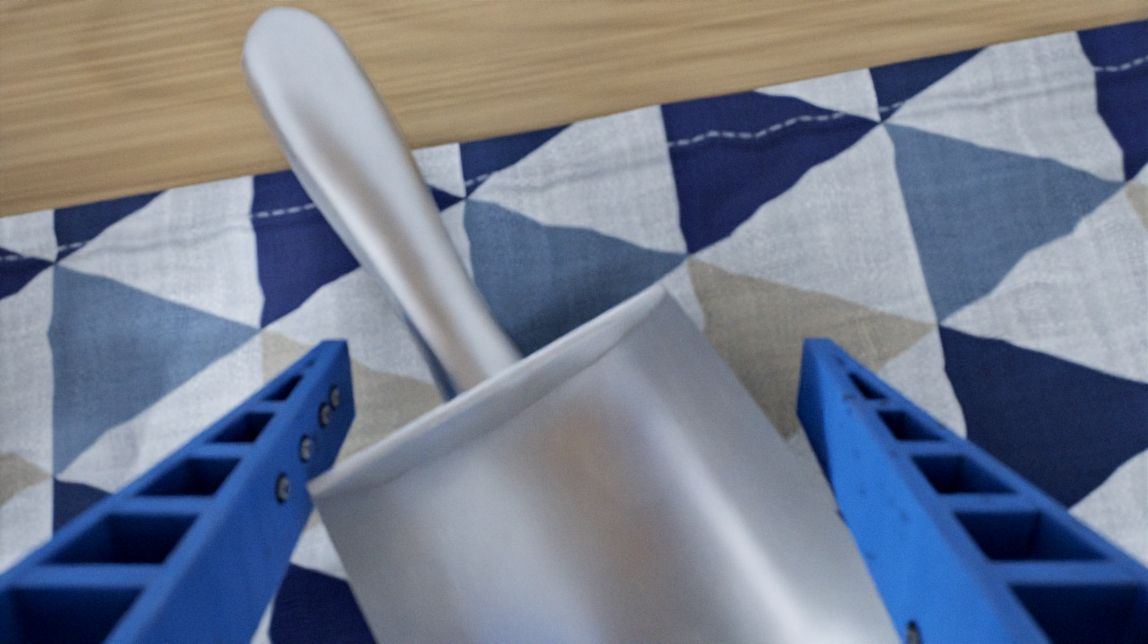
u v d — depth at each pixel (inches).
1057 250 5.65
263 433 3.99
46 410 5.84
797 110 6.03
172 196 6.18
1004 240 5.69
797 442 5.47
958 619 3.08
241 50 6.48
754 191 5.90
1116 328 5.50
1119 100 5.88
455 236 5.95
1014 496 3.47
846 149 5.94
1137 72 5.92
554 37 6.34
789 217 5.84
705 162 5.96
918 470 3.66
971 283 5.63
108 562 3.39
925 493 3.48
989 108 5.93
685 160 5.97
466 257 5.90
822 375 4.77
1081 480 5.28
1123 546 5.18
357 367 5.75
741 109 6.06
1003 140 5.86
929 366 5.52
